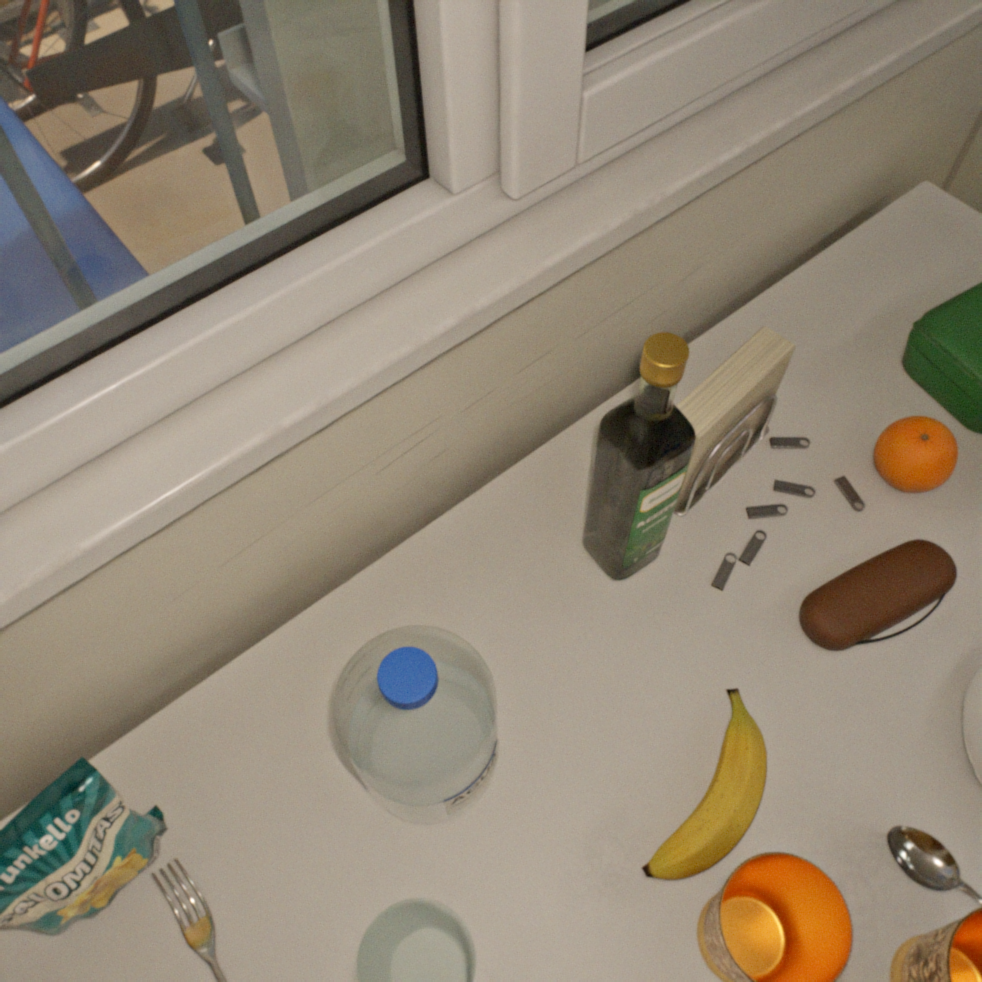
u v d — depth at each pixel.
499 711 0.757
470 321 0.636
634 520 0.718
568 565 0.831
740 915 0.658
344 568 0.874
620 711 0.755
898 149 1.071
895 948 0.653
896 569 0.780
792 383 0.942
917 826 0.700
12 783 0.745
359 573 0.831
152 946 0.663
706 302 1.007
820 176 0.977
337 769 0.733
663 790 0.719
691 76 0.664
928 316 0.895
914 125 1.053
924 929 0.660
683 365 0.593
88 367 0.542
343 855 0.697
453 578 0.826
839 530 0.846
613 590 0.816
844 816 0.705
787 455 0.893
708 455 0.798
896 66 0.802
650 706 0.757
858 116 0.937
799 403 0.928
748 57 0.696
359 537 0.851
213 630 0.792
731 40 0.666
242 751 0.743
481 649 0.788
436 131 0.586
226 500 0.675
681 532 0.848
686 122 0.740
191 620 0.757
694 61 0.654
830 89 0.762
